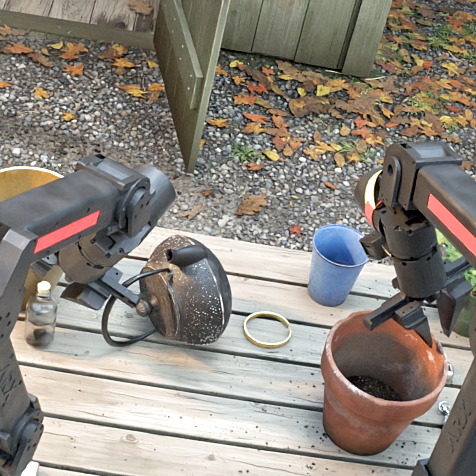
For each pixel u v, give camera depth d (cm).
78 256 130.6
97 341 153.5
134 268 164.8
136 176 121.5
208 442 144.7
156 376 151.0
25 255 100.9
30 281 147.9
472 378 117.2
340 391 138.2
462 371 161.6
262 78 347.4
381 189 131.1
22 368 147.7
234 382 152.7
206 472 141.1
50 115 316.5
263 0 341.7
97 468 138.6
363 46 348.7
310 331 162.1
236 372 154.0
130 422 144.7
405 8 395.9
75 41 345.4
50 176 152.6
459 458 121.0
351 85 354.0
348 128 337.2
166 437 144.0
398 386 150.4
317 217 305.7
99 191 116.1
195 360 154.3
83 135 313.7
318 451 146.7
